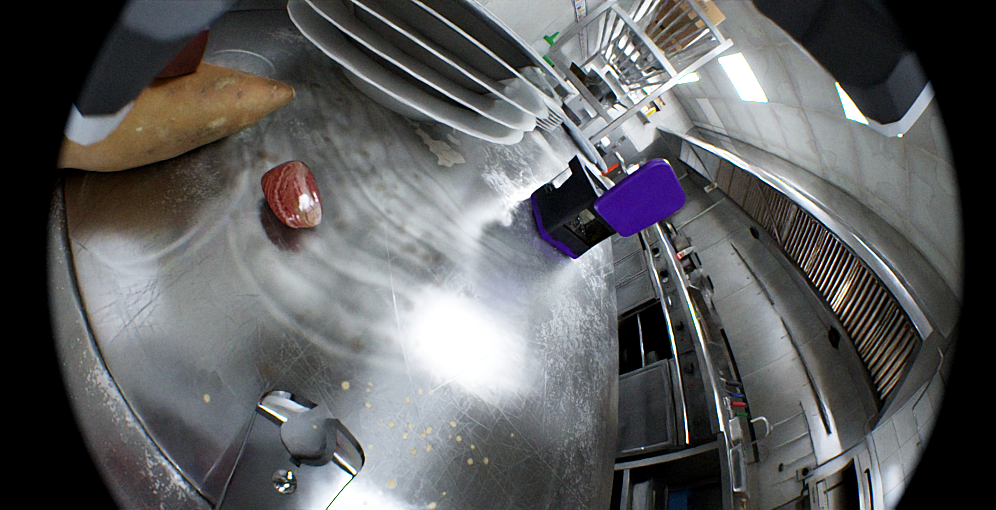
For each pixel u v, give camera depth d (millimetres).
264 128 99
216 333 56
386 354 103
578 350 210
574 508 120
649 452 1077
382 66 137
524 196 284
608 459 165
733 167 2854
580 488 132
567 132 808
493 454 111
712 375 1112
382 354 102
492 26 117
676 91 4182
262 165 93
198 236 60
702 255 3104
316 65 147
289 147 108
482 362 138
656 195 204
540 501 110
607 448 171
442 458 94
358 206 128
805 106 1070
